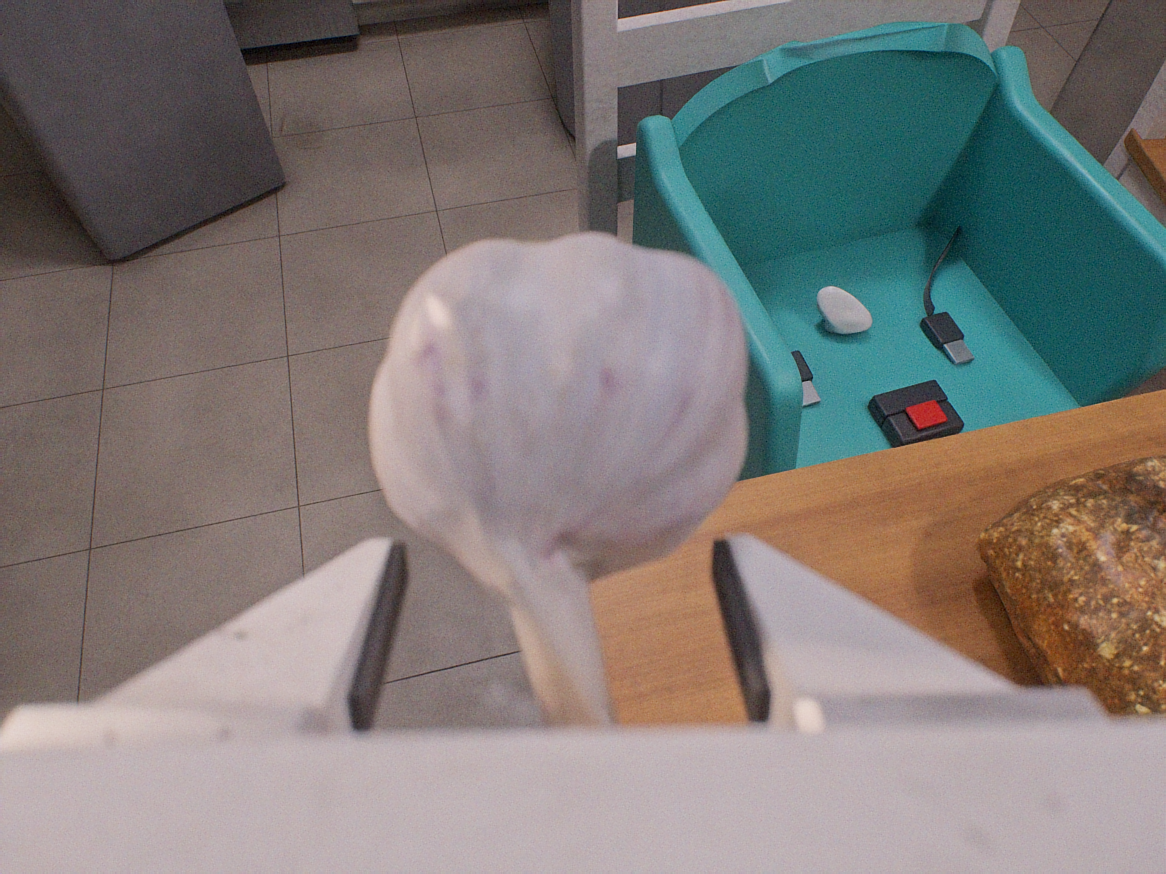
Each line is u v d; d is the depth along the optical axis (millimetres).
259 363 1436
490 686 1133
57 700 1118
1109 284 652
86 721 78
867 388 722
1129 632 326
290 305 1509
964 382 726
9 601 1194
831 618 98
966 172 773
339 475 1314
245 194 1625
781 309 771
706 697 380
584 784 55
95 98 1335
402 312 107
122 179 1450
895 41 664
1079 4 2081
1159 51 1398
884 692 85
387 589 108
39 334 1467
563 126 1799
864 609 100
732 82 636
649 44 663
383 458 113
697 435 101
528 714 1113
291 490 1298
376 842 51
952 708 79
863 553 420
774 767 56
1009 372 733
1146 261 616
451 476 101
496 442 97
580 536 106
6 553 1235
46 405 1383
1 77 1236
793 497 438
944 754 57
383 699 1122
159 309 1502
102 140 1385
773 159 719
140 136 1421
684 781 55
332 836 52
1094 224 651
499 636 1171
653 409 99
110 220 1485
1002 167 729
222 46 1409
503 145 1762
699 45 677
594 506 102
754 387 561
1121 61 1451
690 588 409
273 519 1270
